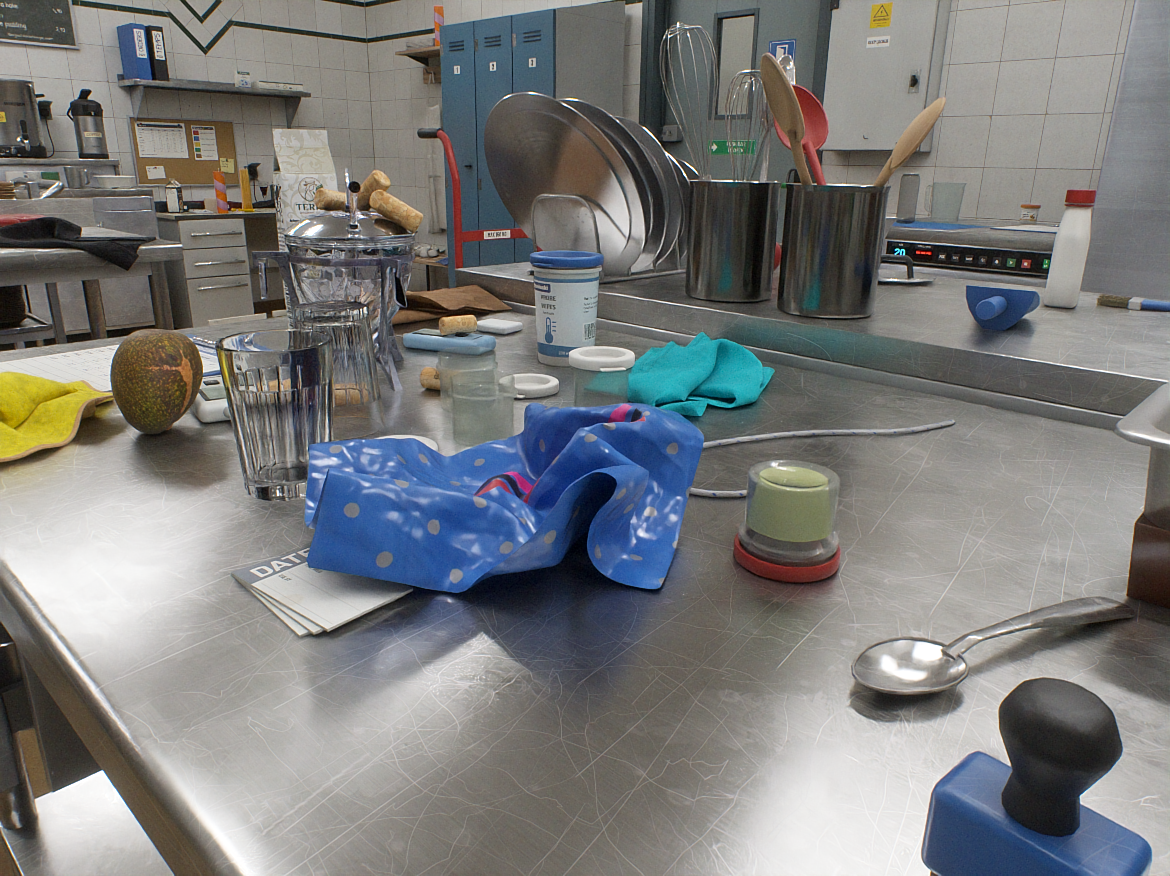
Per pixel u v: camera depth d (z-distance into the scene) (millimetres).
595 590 467
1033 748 233
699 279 1147
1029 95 3208
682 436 549
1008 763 337
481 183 4658
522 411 799
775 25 3975
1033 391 834
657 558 500
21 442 655
